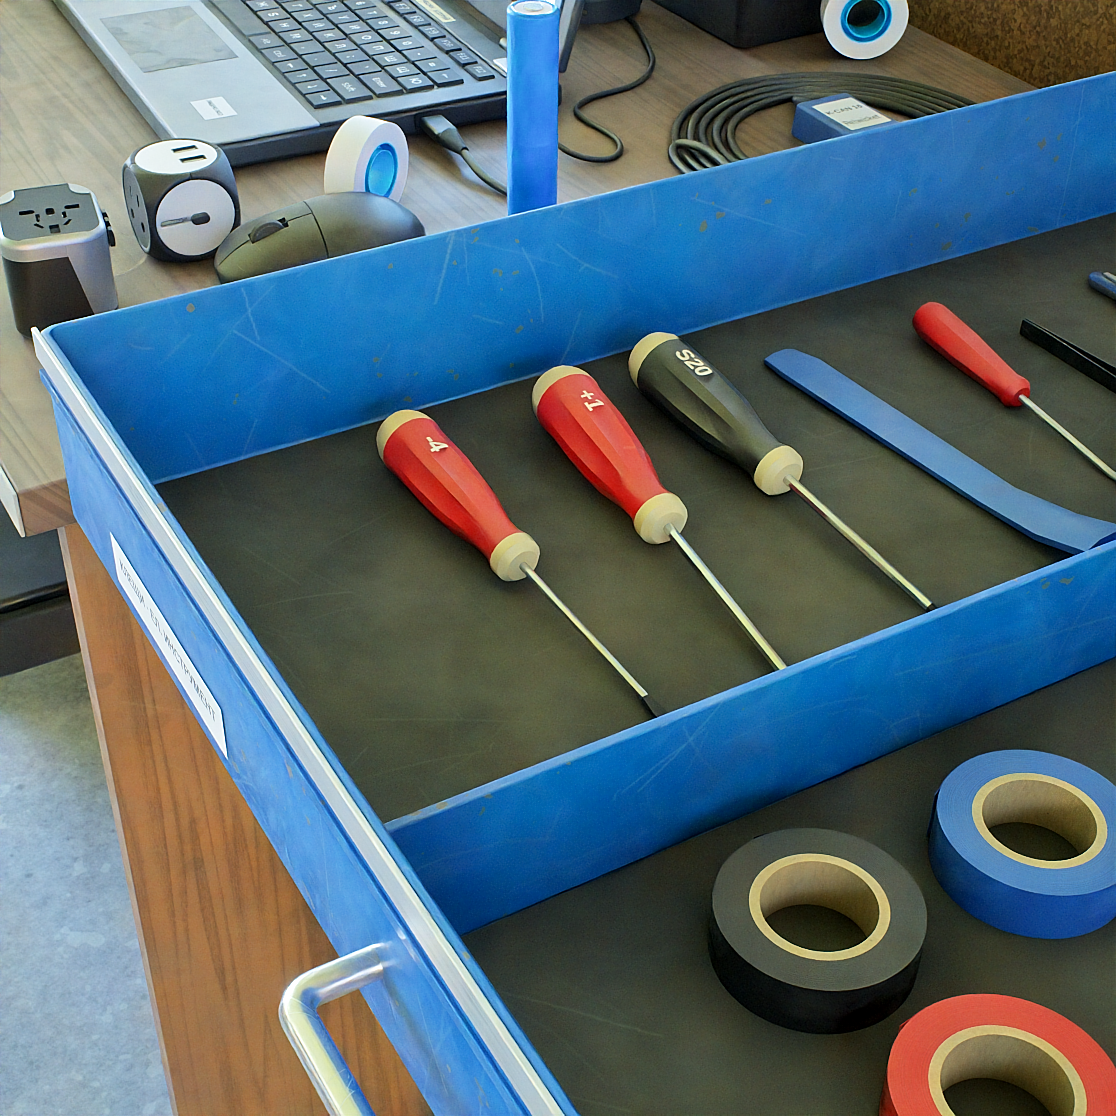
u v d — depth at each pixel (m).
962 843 0.526
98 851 1.605
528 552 0.647
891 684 0.564
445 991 0.426
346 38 1.149
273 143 1.025
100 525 0.648
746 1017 0.496
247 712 0.527
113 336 0.660
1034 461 0.727
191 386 0.689
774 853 0.521
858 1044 0.489
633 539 0.679
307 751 0.471
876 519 0.692
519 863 0.515
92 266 0.849
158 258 0.932
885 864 0.518
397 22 1.174
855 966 0.487
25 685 1.787
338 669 0.614
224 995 1.014
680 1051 0.486
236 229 0.909
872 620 0.641
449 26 1.163
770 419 0.750
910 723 0.582
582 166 1.039
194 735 0.894
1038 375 0.783
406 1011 0.466
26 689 1.782
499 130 1.080
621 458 0.683
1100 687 0.613
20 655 1.223
